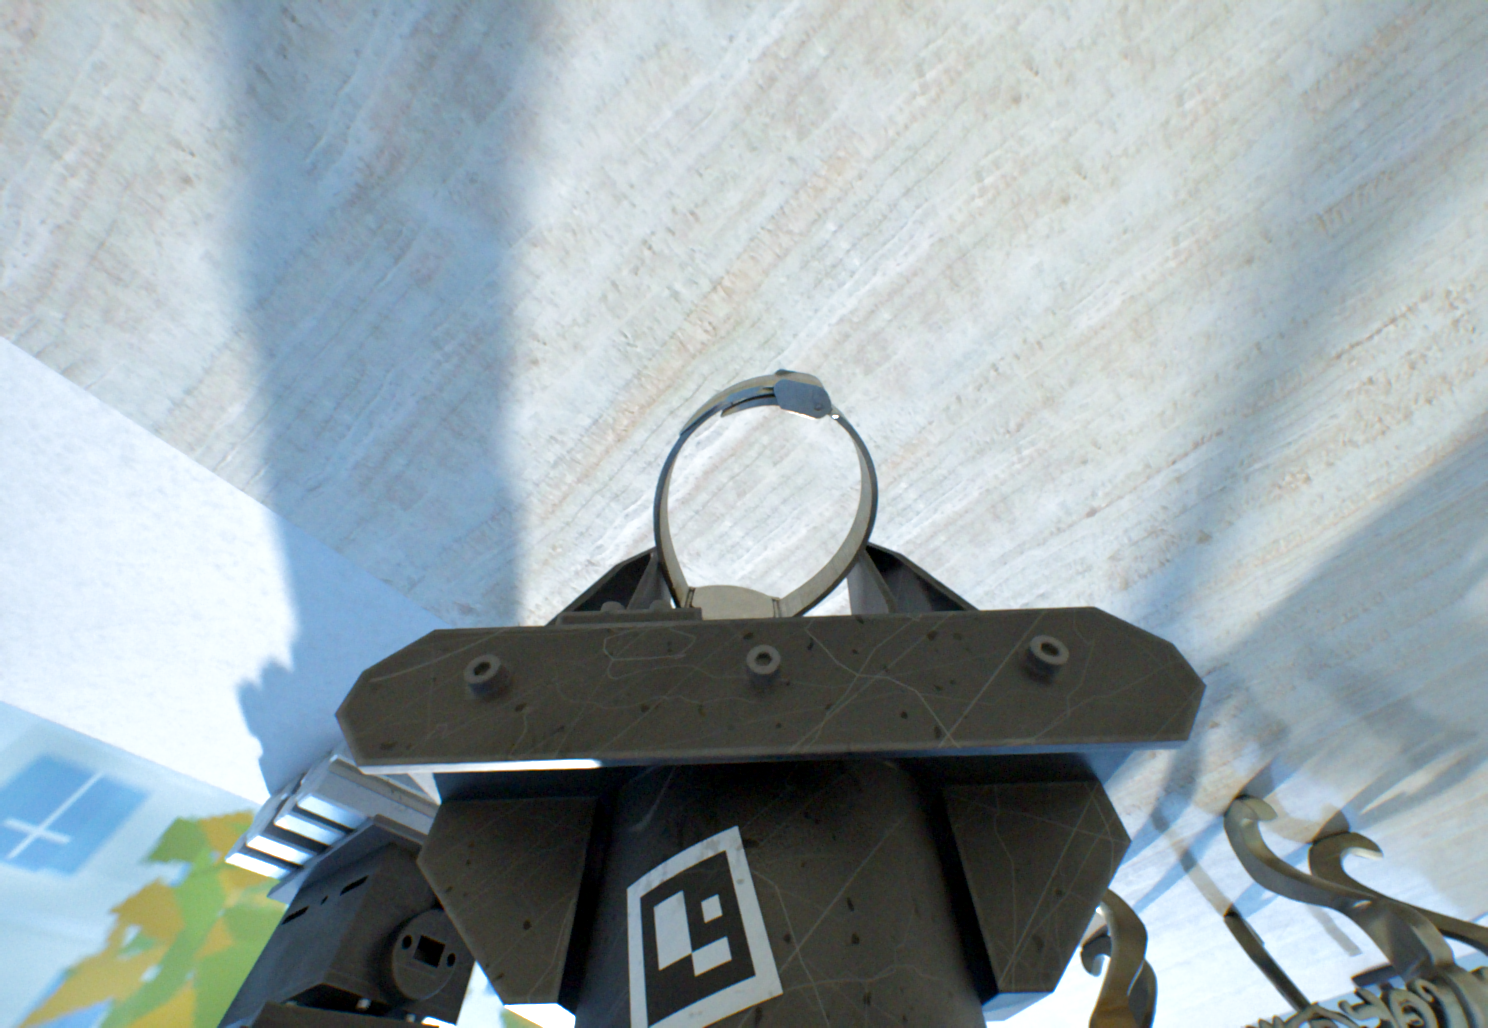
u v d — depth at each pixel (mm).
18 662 280
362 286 206
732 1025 55
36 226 188
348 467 242
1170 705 64
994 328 237
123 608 269
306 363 218
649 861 71
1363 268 238
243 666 294
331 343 216
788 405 121
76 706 298
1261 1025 341
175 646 284
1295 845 513
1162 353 250
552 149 190
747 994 56
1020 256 222
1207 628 348
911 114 195
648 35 177
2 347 207
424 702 68
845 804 73
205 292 203
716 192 201
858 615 77
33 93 171
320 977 256
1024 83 193
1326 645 367
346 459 240
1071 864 78
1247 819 448
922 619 76
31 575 256
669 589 135
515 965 72
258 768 336
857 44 183
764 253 213
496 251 205
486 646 75
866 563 127
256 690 304
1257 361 256
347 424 232
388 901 293
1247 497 297
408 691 70
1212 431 273
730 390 127
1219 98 201
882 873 68
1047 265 225
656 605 85
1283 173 215
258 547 259
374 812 311
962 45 186
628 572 135
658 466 255
